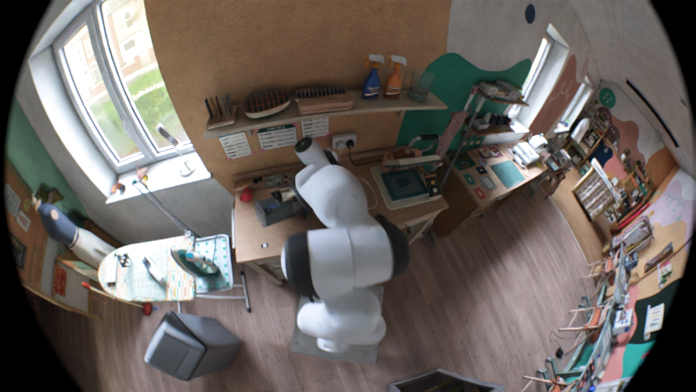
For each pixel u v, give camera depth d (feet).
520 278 5.212
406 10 2.232
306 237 0.938
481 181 4.945
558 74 4.243
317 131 3.587
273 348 3.708
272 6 1.748
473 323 4.339
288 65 2.478
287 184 3.826
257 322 4.129
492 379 2.813
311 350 2.014
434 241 6.221
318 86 2.907
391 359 3.769
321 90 2.665
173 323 2.008
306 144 2.073
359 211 1.070
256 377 2.992
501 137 6.208
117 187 2.511
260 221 2.892
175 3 1.115
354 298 0.899
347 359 1.967
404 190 3.575
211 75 2.115
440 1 2.151
